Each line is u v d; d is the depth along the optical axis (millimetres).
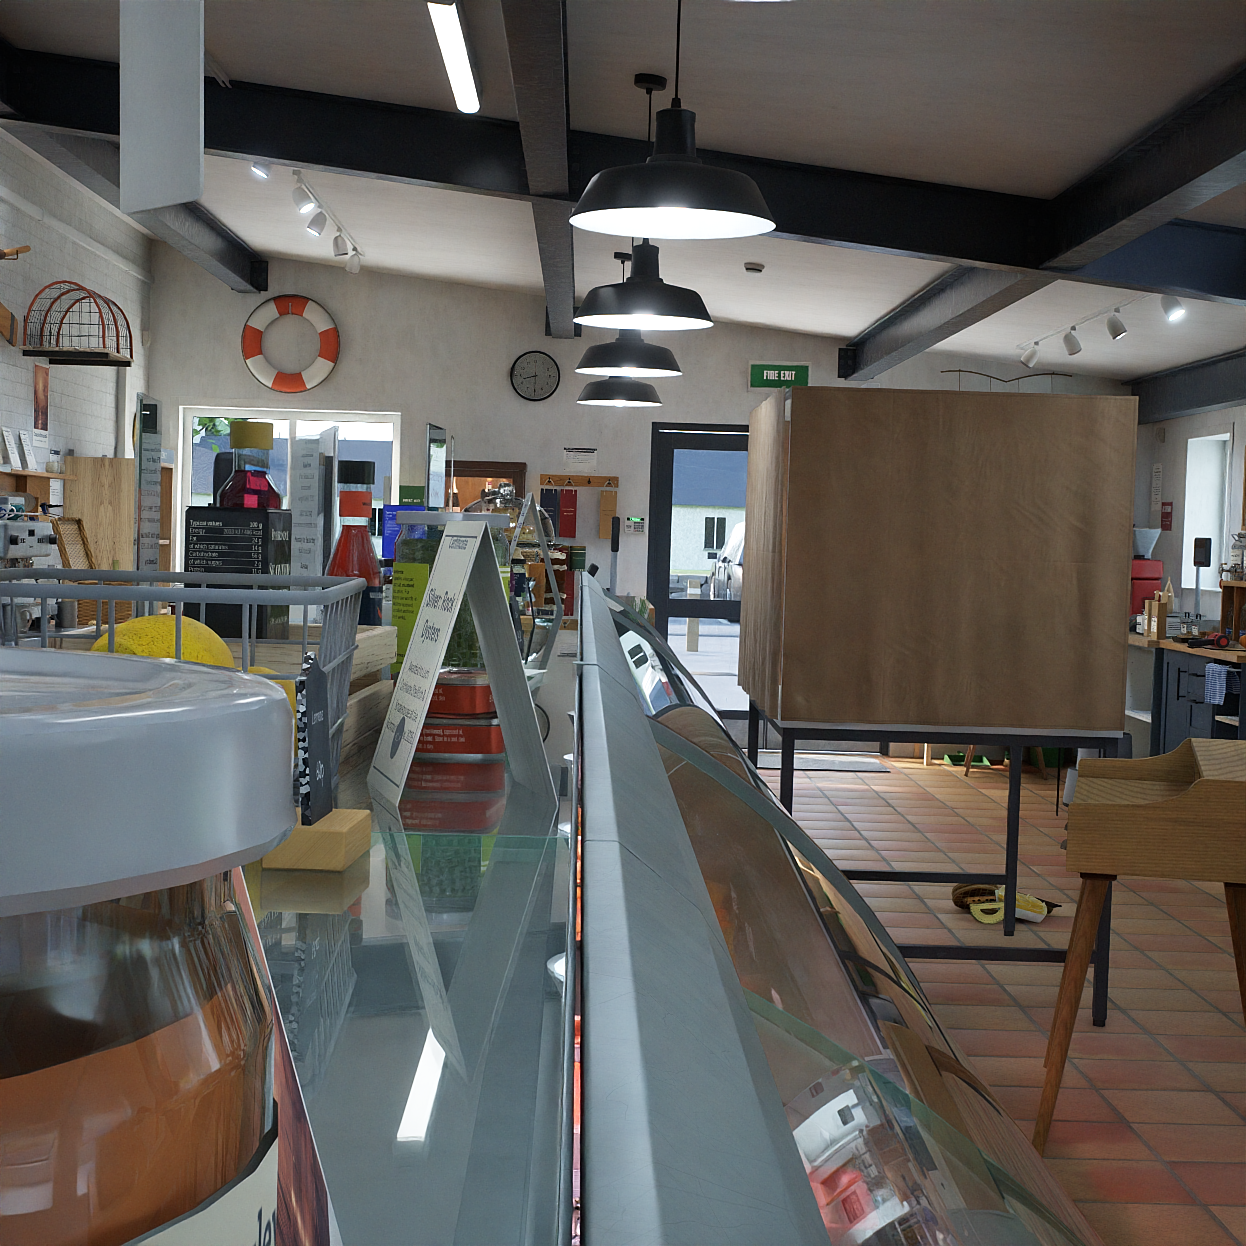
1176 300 9027
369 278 13130
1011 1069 5470
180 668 152
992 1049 5679
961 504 5889
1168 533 12831
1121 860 4513
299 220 11167
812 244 9450
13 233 9959
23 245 10141
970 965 6801
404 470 13179
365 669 1283
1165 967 6872
